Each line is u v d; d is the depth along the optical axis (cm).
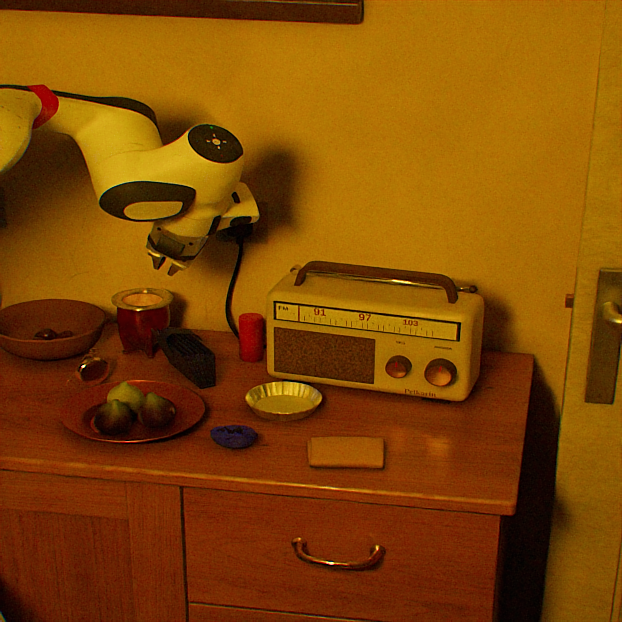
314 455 184.5
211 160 171.4
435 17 196.0
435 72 199.8
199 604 194.0
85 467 184.4
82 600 198.0
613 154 178.0
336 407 200.1
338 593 189.0
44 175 217.5
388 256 214.6
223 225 186.4
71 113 171.4
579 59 195.6
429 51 198.4
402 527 182.2
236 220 187.2
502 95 199.8
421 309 195.7
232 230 214.1
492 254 211.7
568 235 208.3
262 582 190.2
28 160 216.7
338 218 213.0
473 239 211.1
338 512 182.7
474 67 198.5
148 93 208.3
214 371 204.8
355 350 200.6
